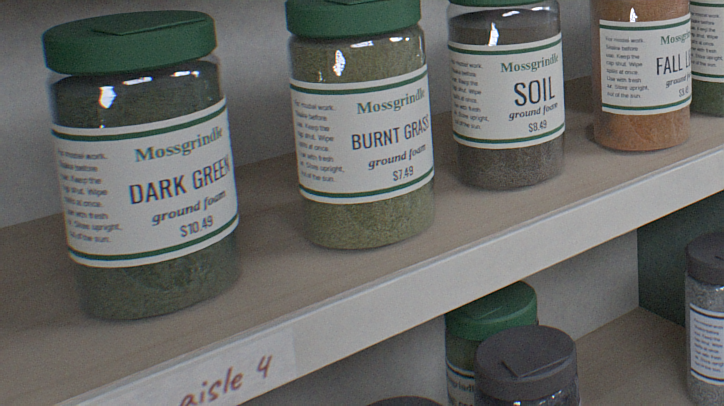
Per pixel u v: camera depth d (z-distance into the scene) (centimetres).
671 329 89.2
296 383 67.1
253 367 40.4
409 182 48.8
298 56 46.8
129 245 40.5
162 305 41.5
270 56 63.0
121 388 36.6
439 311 47.5
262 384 40.8
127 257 40.5
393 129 47.7
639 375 81.6
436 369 76.2
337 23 45.8
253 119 62.6
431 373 75.9
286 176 60.0
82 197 40.1
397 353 73.2
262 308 42.7
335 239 48.0
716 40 69.6
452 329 66.4
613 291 91.0
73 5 54.0
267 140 63.5
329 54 46.1
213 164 42.7
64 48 39.1
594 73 63.9
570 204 54.4
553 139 57.6
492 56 54.5
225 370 39.5
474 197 55.7
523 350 61.4
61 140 40.0
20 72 52.5
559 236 53.1
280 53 63.5
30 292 44.7
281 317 41.9
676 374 81.7
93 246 40.5
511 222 51.9
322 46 46.5
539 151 56.7
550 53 56.4
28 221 53.4
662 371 82.2
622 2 60.9
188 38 41.2
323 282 45.1
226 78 61.0
